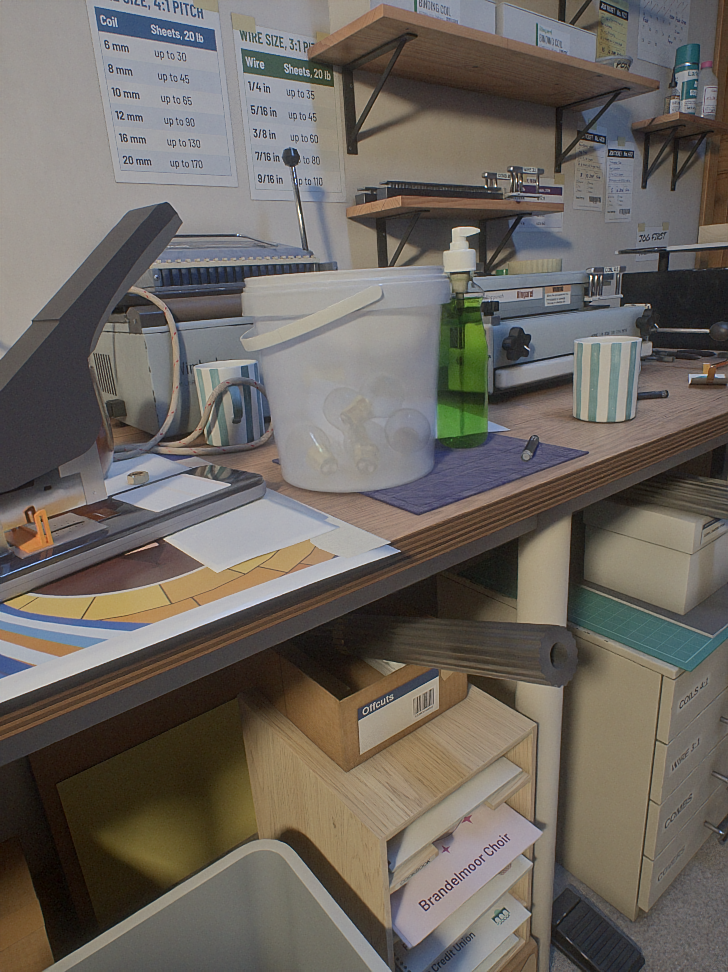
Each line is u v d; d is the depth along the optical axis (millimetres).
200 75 1016
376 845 612
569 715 1079
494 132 1448
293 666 729
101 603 392
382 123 1253
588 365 759
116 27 927
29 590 411
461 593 1230
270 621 410
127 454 736
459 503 530
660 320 1470
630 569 1077
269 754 794
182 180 1034
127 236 456
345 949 597
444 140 1361
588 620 1034
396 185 1182
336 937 609
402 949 701
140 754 1159
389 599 883
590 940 1020
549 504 585
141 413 842
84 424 447
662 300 1455
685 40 1846
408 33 1028
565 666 543
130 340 805
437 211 1234
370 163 1256
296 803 760
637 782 997
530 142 1529
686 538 979
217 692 1253
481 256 1501
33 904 835
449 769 686
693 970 995
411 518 503
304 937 675
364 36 1033
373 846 618
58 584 422
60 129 911
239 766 1282
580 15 1466
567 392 984
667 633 982
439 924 660
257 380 775
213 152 1056
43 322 437
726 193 2810
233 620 392
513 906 827
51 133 906
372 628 742
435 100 1323
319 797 697
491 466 619
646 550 1044
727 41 1966
